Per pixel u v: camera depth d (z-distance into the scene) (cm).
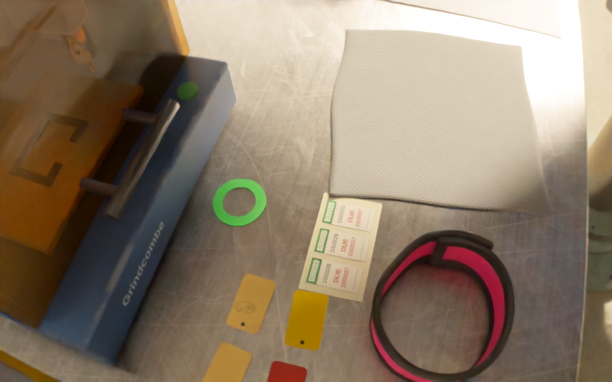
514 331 39.0
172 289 42.6
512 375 37.1
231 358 39.0
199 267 43.6
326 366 38.6
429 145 49.4
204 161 47.6
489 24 58.9
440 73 54.5
